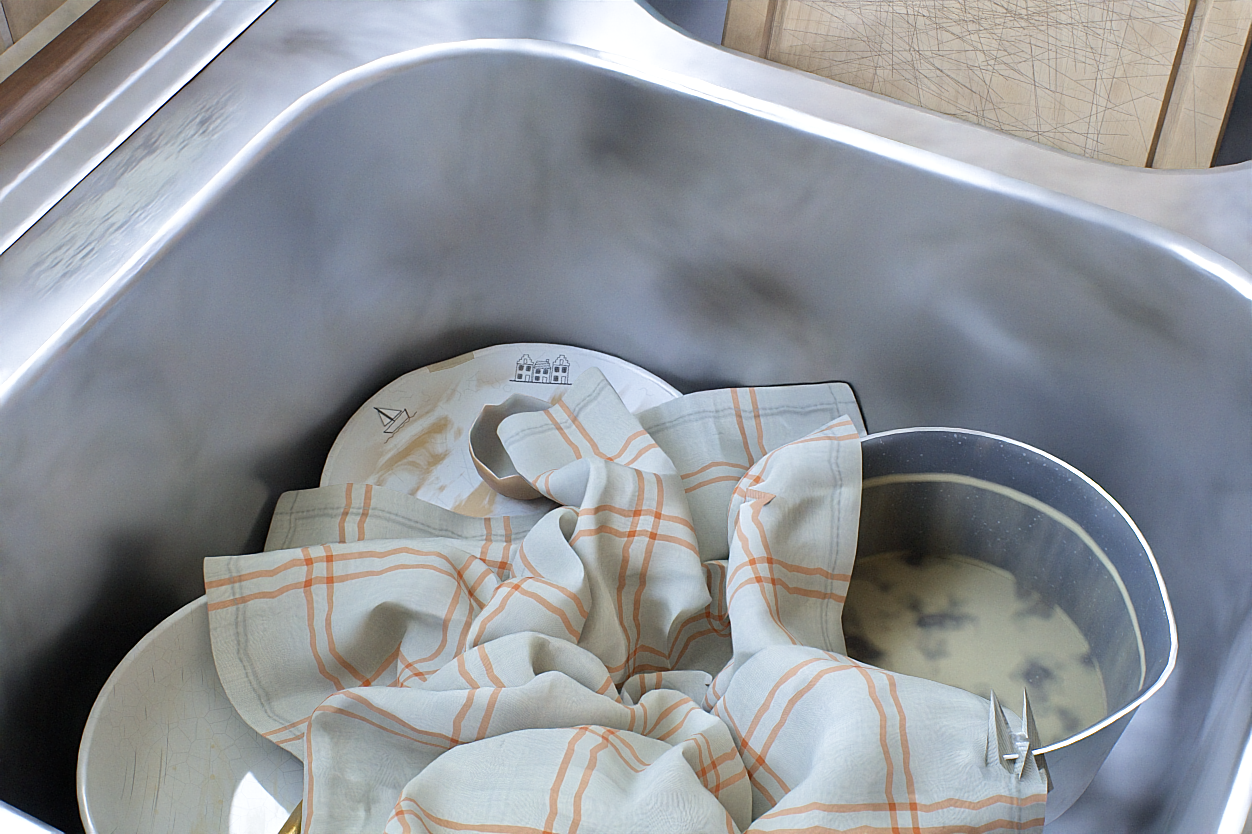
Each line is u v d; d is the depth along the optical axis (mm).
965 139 649
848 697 583
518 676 591
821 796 562
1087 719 668
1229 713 548
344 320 727
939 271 667
